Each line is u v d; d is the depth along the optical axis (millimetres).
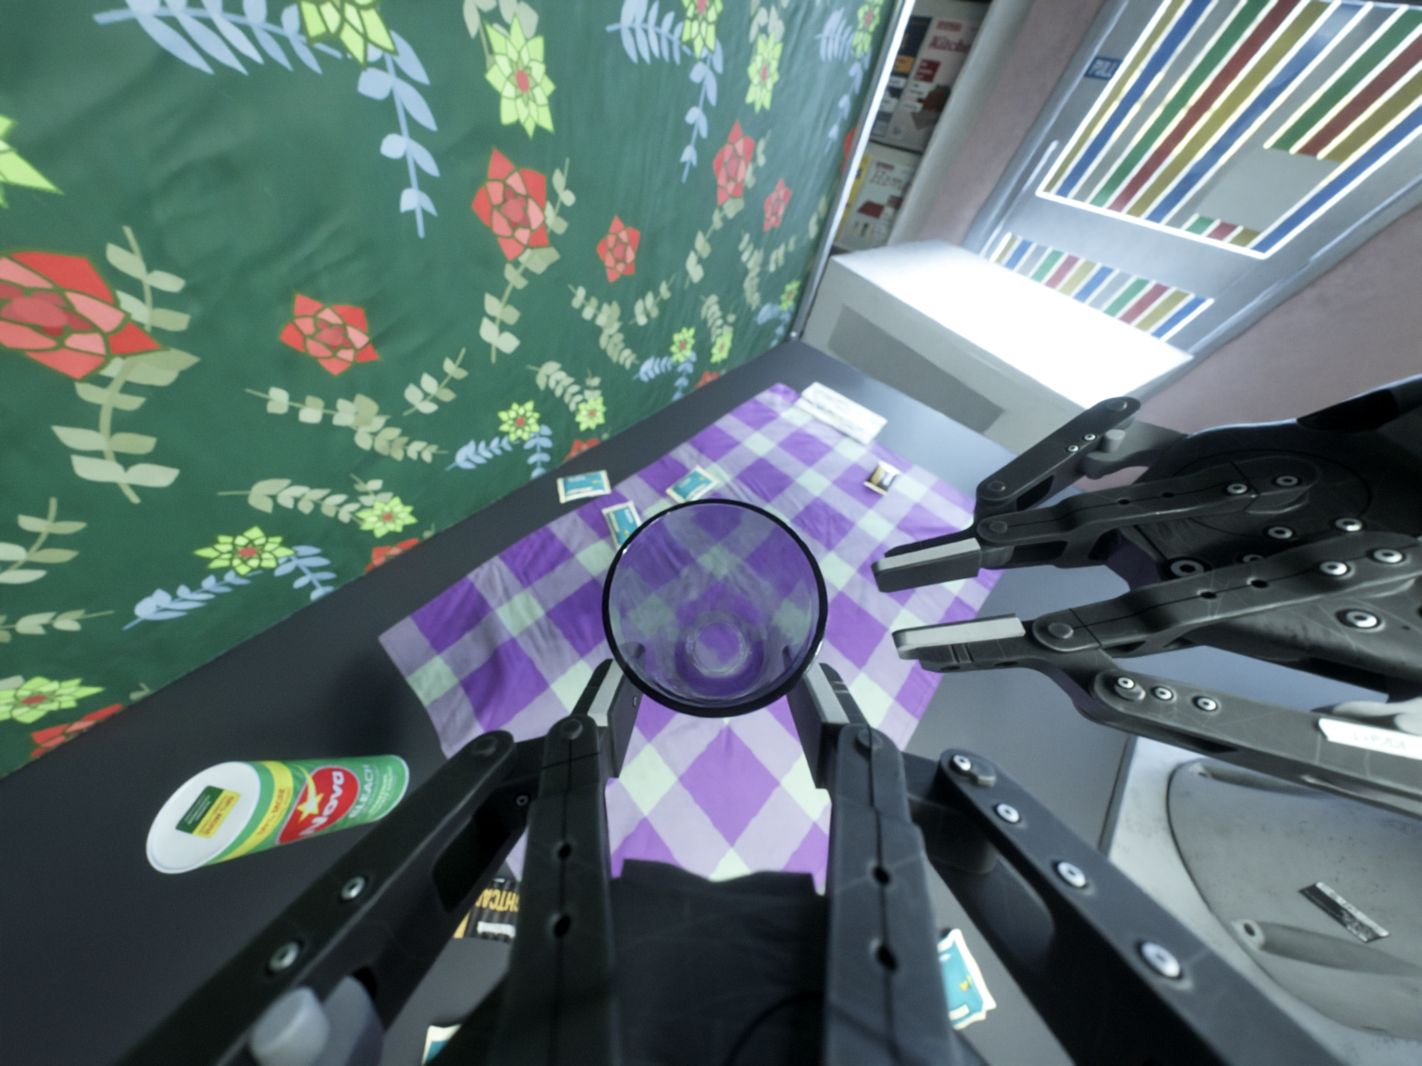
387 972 52
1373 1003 294
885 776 65
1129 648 104
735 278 675
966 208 1409
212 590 410
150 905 338
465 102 303
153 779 390
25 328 233
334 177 282
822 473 697
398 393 412
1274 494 87
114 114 210
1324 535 84
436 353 413
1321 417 94
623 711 98
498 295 418
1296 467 87
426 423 456
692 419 766
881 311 1134
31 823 364
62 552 310
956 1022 315
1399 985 280
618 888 51
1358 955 297
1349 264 941
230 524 382
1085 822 413
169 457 318
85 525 309
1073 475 133
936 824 65
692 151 464
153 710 425
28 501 279
